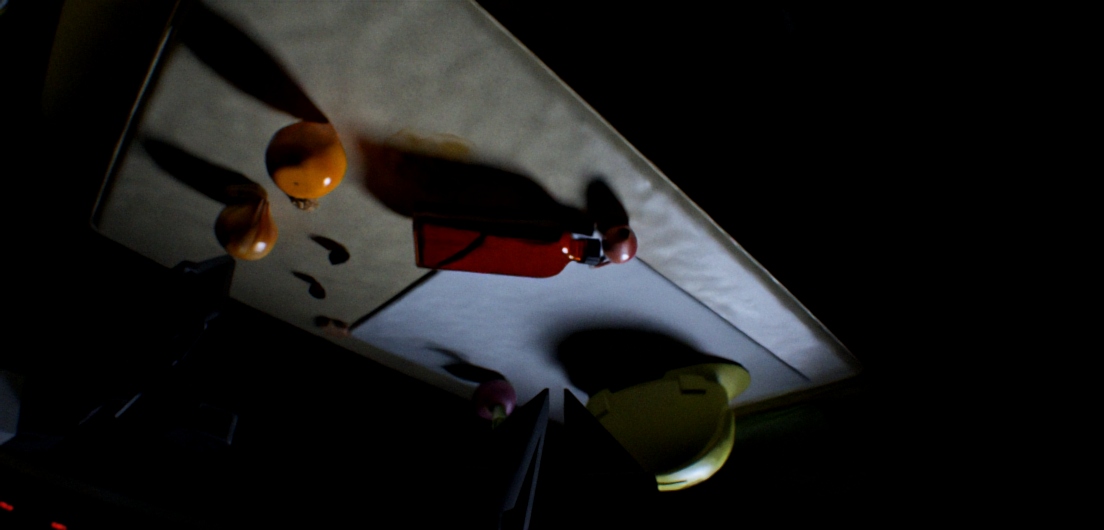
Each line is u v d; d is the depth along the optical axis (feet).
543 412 0.649
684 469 2.772
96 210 2.324
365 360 7.664
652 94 4.324
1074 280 4.809
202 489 6.934
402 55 1.593
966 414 5.364
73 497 4.755
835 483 3.794
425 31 1.527
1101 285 4.899
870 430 3.615
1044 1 3.353
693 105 3.392
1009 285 4.611
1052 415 3.650
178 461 6.834
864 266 5.840
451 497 0.451
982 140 4.369
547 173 1.928
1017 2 3.398
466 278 2.476
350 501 6.727
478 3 1.475
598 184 1.953
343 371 7.363
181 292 1.308
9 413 1.009
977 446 5.148
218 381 6.316
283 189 1.697
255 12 1.502
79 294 5.417
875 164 4.700
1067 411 4.677
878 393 3.161
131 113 1.849
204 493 6.932
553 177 1.941
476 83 1.654
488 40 1.541
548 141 1.813
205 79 1.696
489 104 1.712
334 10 1.489
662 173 1.918
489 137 1.817
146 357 1.353
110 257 5.784
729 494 4.566
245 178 2.058
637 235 2.161
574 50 1.814
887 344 3.857
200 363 6.193
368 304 2.728
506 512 0.571
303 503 6.310
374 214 2.174
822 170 4.811
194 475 6.932
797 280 2.516
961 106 4.131
